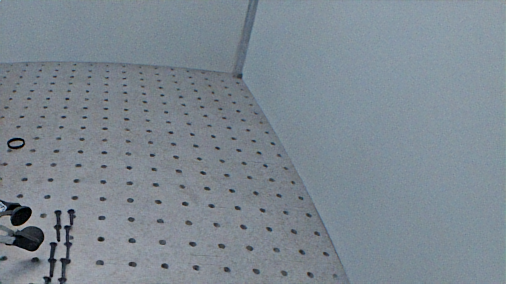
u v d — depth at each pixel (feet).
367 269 1.710
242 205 2.249
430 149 1.223
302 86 2.322
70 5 3.201
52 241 2.059
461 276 1.084
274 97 2.800
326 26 1.907
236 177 2.426
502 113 0.829
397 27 1.294
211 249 2.020
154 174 2.427
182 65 3.600
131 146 2.632
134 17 3.252
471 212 1.028
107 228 2.117
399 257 1.462
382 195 1.579
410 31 1.215
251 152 2.627
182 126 2.827
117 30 3.373
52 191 2.320
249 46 3.242
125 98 3.117
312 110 2.220
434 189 1.221
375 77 1.533
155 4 3.128
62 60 3.668
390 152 1.493
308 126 2.293
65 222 2.149
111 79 3.378
